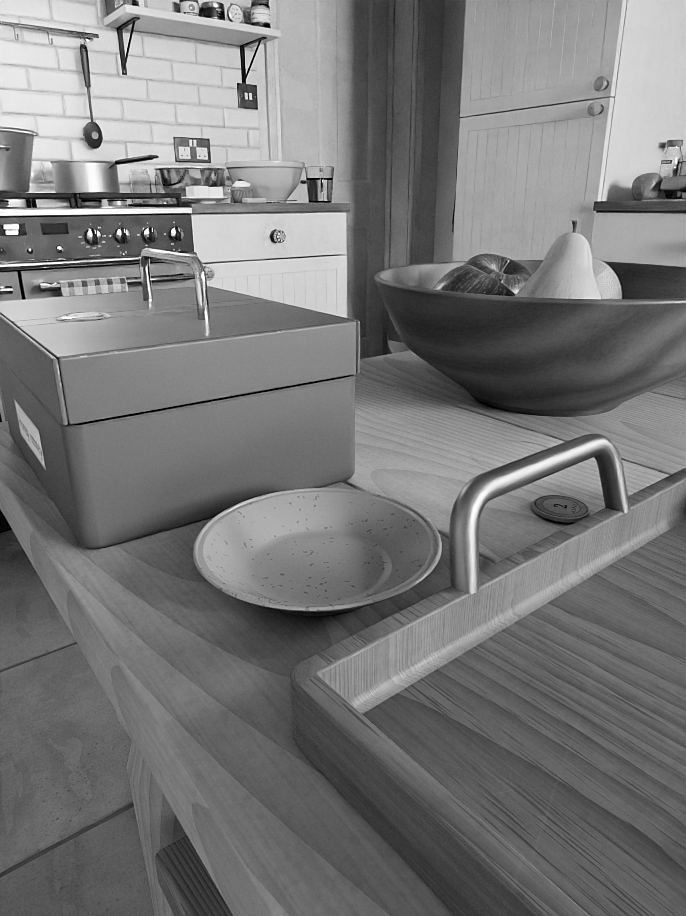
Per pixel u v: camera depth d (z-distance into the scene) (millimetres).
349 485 375
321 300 2332
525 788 172
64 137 2217
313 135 2959
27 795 1075
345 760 168
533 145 2113
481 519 331
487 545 306
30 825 1023
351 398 359
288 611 237
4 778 1107
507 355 420
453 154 3120
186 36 2335
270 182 2265
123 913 896
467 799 169
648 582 265
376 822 162
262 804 175
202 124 2478
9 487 372
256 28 2290
